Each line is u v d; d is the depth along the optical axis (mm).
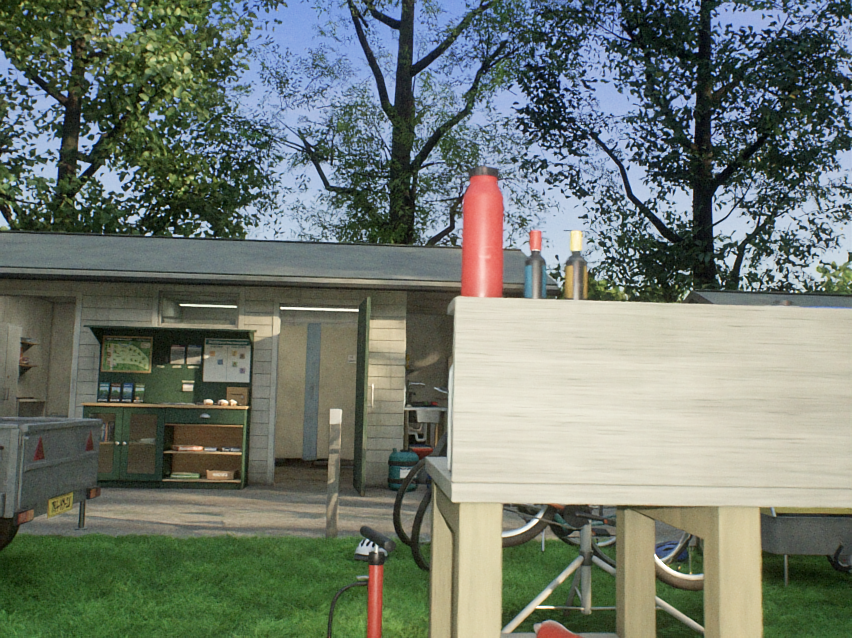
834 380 1381
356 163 16165
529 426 1338
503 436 1333
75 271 8979
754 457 1359
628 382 1356
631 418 1351
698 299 11150
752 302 10840
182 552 5093
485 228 1415
